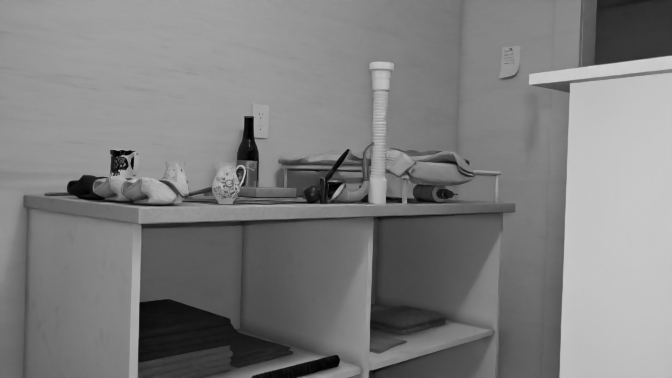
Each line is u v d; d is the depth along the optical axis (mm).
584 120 690
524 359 2707
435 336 2063
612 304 662
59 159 1657
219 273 2028
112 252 1267
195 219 1260
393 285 2505
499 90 2808
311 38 2279
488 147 2843
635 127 646
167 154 1882
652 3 4336
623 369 652
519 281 2728
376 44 2531
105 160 1746
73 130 1681
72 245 1404
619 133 659
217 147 2007
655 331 627
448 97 2895
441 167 1866
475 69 2896
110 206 1254
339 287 1766
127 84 1785
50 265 1491
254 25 2095
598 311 674
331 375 1622
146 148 1833
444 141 2884
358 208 1600
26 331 1595
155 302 1785
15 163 1580
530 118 2701
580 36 2541
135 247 1213
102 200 1399
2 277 1567
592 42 2612
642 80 641
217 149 2007
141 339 1451
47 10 1623
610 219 665
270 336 1977
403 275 2470
